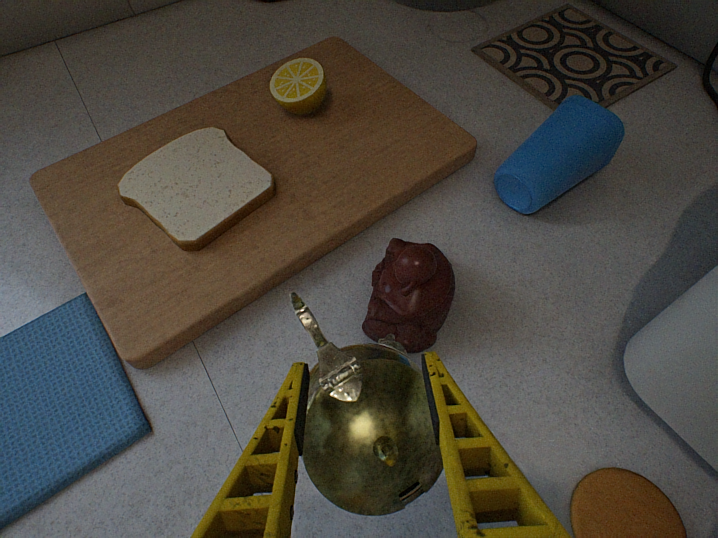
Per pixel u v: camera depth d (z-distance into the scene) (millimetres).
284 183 407
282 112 459
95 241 378
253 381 331
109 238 379
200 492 293
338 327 352
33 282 381
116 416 317
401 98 466
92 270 362
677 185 420
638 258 379
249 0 611
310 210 390
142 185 392
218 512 107
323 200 395
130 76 529
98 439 309
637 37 544
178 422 317
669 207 407
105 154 432
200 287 351
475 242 392
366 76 486
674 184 421
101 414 318
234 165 402
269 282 360
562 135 378
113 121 487
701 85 494
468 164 441
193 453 306
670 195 414
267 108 462
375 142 432
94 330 353
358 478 148
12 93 516
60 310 364
